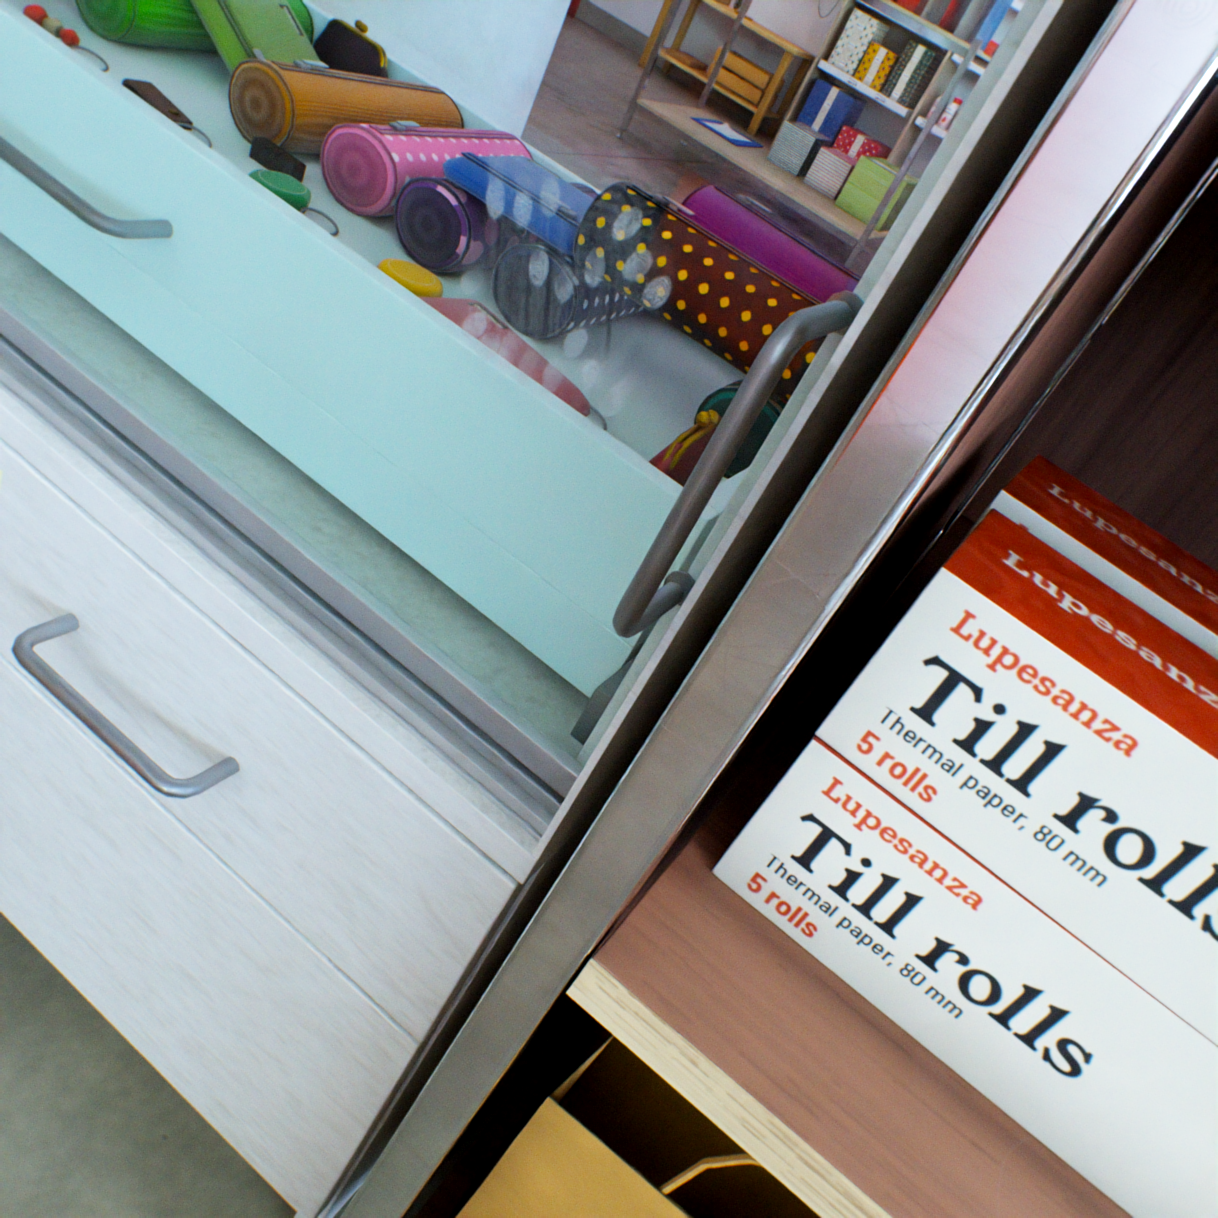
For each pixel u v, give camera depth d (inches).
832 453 10.50
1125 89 8.30
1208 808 12.89
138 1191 28.11
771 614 11.38
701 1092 14.45
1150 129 8.31
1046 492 18.14
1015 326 9.26
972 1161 14.85
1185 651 15.05
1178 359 30.85
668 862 22.93
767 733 23.09
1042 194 8.82
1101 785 13.47
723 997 15.19
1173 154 12.82
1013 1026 15.21
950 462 15.12
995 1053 15.51
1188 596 17.08
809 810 15.71
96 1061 30.11
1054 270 8.96
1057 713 13.46
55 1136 28.26
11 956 31.31
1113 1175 15.22
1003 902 14.64
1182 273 30.10
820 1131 14.14
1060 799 13.80
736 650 11.74
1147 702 13.07
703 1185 23.94
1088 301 19.14
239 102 31.84
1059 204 8.78
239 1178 29.38
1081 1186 15.34
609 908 14.04
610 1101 24.36
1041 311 9.16
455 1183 26.73
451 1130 17.51
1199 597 17.29
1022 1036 15.20
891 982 16.01
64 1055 29.87
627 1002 14.57
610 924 14.30
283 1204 29.35
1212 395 30.74
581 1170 18.74
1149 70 8.19
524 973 15.30
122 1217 27.51
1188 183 23.20
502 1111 28.72
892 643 14.29
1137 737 13.05
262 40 35.16
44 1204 27.00
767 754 20.18
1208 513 31.81
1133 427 32.02
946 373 9.67
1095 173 8.59
